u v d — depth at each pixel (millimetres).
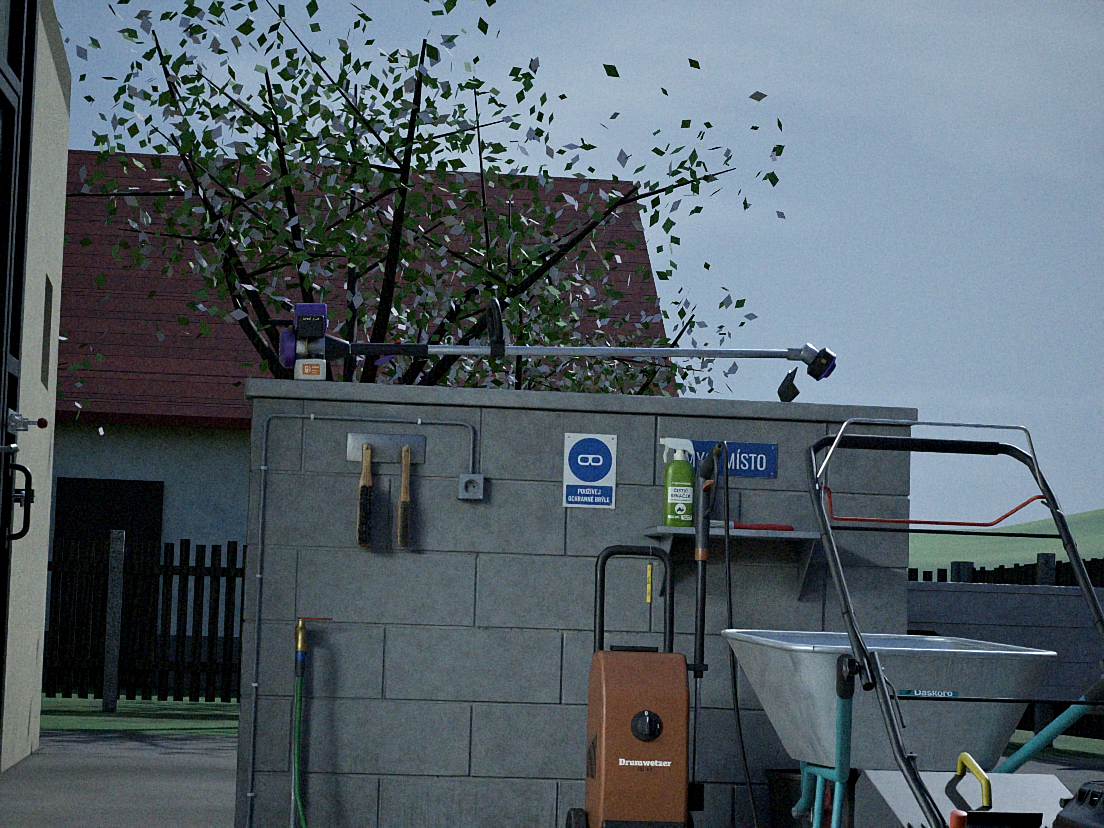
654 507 7117
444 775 6975
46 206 11252
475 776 6988
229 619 18441
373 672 6972
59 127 11870
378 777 6953
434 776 6978
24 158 7048
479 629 7029
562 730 7029
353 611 6980
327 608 6971
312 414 6991
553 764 7018
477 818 6978
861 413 7200
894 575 7195
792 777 6751
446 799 6971
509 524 7058
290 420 7000
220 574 18430
